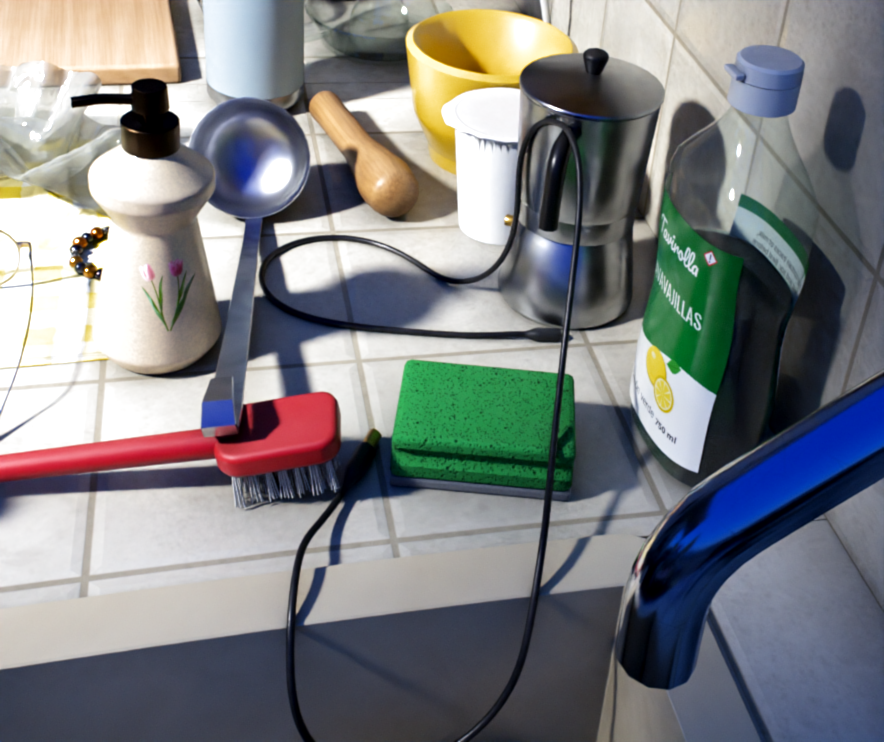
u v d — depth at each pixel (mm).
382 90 1104
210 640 588
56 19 1123
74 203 901
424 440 668
